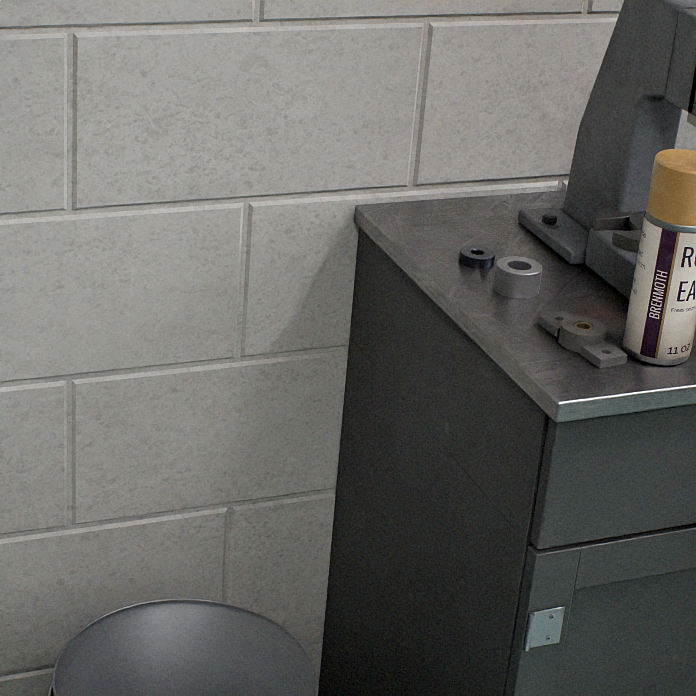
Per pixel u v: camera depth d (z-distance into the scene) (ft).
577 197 5.935
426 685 5.967
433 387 5.640
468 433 5.411
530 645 5.213
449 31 5.914
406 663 6.128
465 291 5.430
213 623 6.179
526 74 6.120
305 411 6.433
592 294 5.493
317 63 5.772
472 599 5.513
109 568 6.416
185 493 6.392
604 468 4.992
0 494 6.075
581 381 4.890
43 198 5.608
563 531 5.047
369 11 5.757
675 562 5.304
